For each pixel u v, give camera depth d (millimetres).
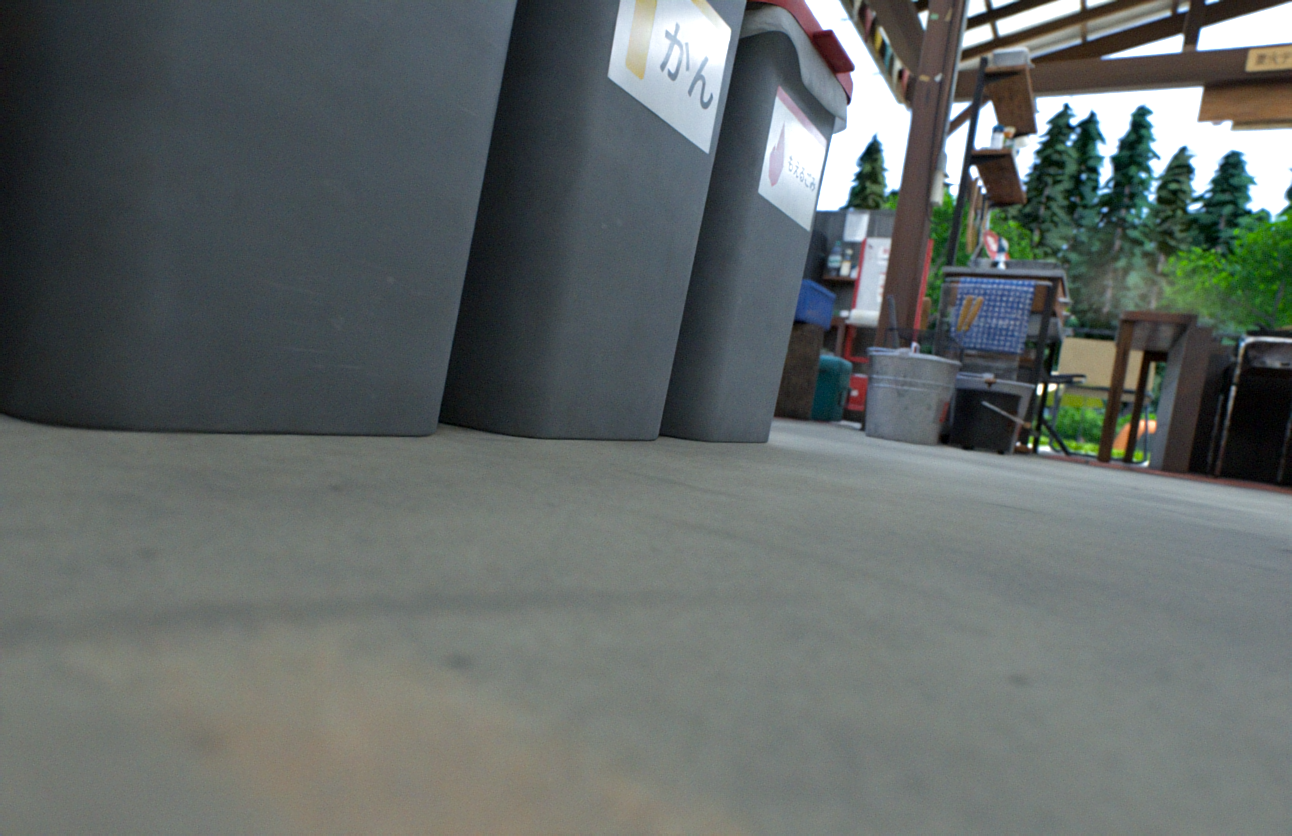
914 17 5250
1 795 91
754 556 297
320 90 435
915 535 413
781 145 975
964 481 911
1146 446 4761
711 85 799
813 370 3042
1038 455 3252
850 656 191
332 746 114
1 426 351
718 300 938
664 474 537
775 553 309
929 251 5975
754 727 141
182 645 142
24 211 365
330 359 475
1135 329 3797
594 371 721
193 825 91
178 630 148
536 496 366
